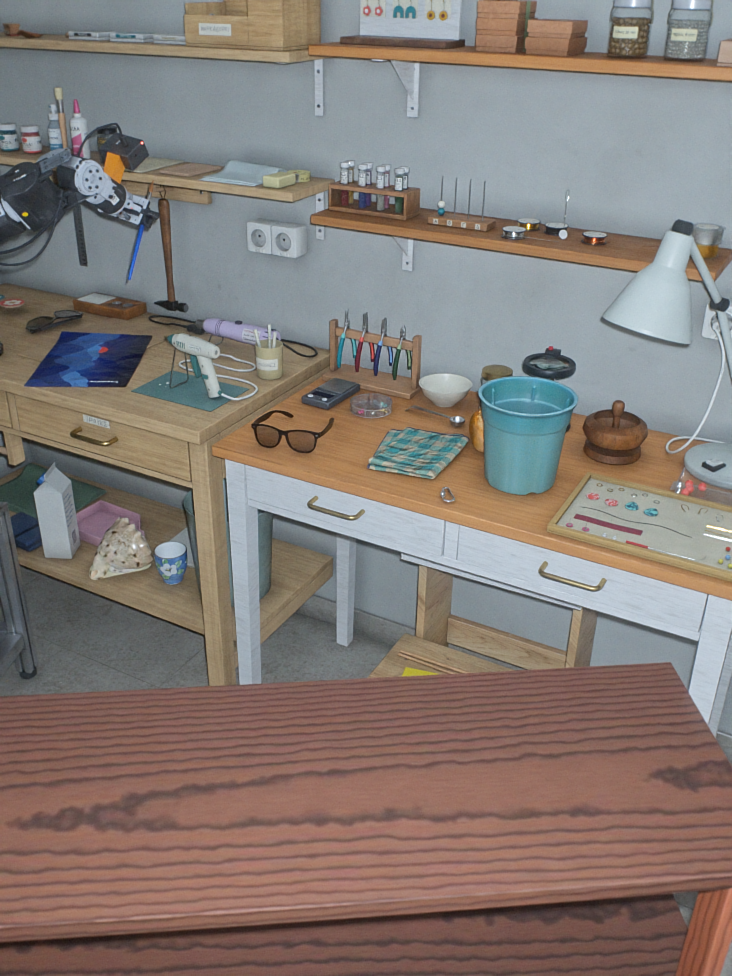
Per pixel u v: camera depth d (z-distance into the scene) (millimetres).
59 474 2314
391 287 2005
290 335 2186
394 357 2074
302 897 830
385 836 890
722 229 1563
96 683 2283
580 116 1676
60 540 2338
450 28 1669
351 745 994
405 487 1620
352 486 1631
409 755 983
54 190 1558
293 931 1086
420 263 1949
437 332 1996
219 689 1069
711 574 1389
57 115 2128
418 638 2049
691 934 957
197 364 1886
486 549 1575
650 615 1475
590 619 1919
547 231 1716
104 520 2526
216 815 909
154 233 2256
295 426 1831
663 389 1809
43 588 2630
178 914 813
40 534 2412
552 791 941
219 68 1987
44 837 883
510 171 1778
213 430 1797
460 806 923
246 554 1859
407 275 1975
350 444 1764
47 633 2452
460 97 1766
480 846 881
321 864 861
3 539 2100
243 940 1075
